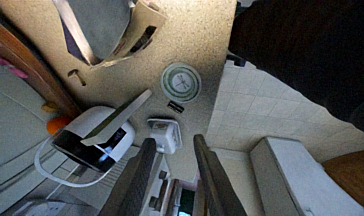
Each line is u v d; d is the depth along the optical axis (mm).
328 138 1173
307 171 932
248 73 951
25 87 249
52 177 198
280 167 1011
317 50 146
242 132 1496
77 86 318
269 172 1165
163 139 286
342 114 153
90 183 255
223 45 160
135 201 57
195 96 214
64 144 198
